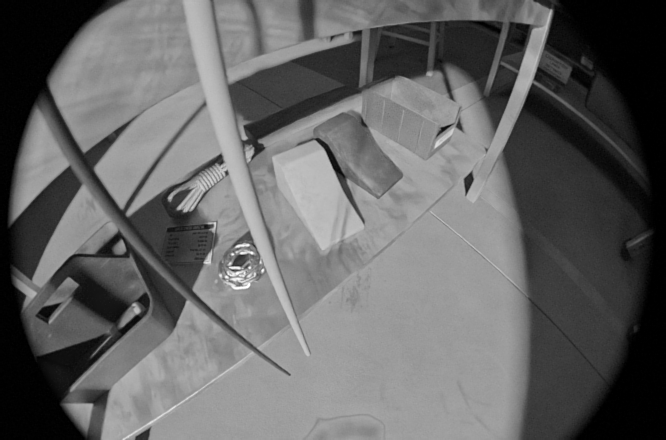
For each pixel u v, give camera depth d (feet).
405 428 1.740
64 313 1.078
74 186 3.205
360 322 2.248
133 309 1.465
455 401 1.833
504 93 4.650
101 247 1.544
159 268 0.240
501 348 2.052
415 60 5.162
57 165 0.229
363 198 2.109
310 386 1.952
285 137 2.501
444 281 2.440
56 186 3.250
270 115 2.517
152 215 2.027
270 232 1.941
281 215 2.021
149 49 0.241
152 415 1.195
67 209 2.938
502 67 5.617
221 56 0.175
